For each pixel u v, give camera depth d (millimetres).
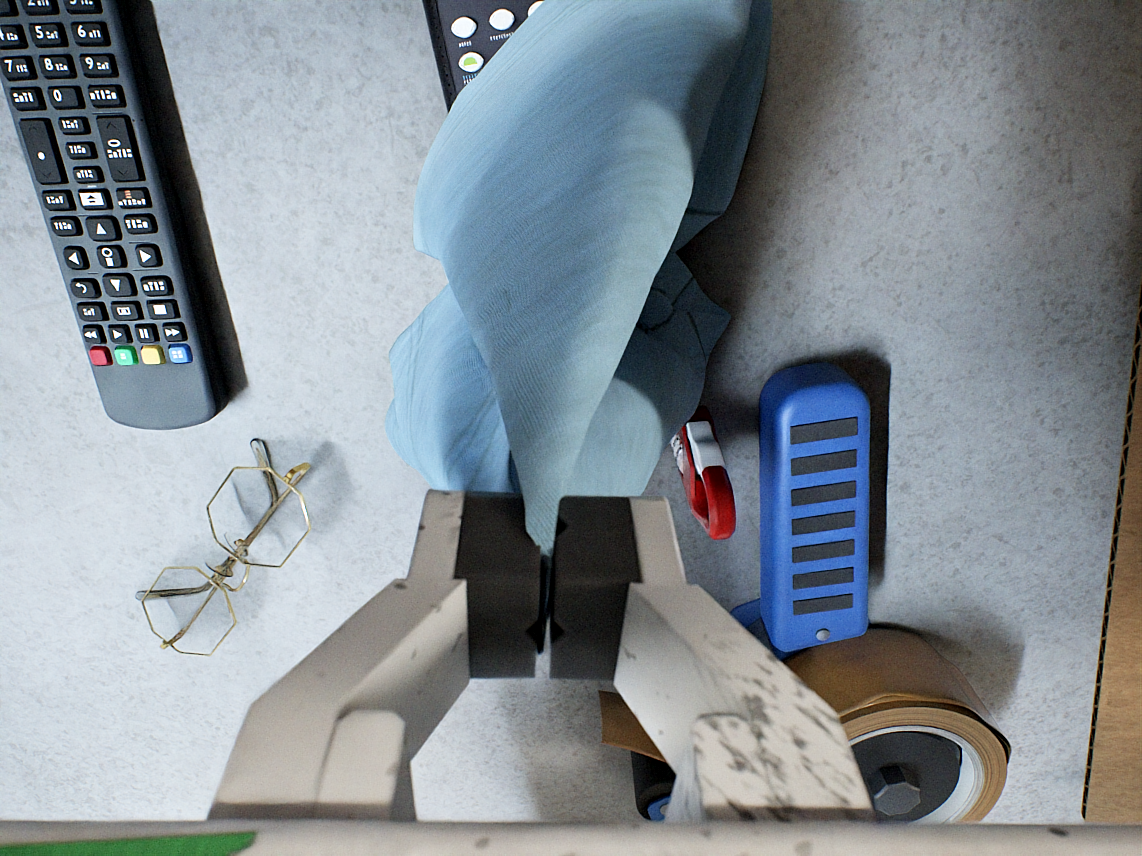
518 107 172
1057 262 284
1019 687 381
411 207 274
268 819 54
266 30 248
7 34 234
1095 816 176
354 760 58
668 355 229
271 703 62
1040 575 350
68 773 407
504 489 109
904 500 331
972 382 306
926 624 363
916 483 327
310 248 280
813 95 257
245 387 305
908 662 336
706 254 282
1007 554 344
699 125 152
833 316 293
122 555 342
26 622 360
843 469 285
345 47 250
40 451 318
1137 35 250
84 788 412
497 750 400
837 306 291
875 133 263
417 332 217
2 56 239
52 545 340
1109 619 150
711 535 248
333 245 280
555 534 89
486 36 232
